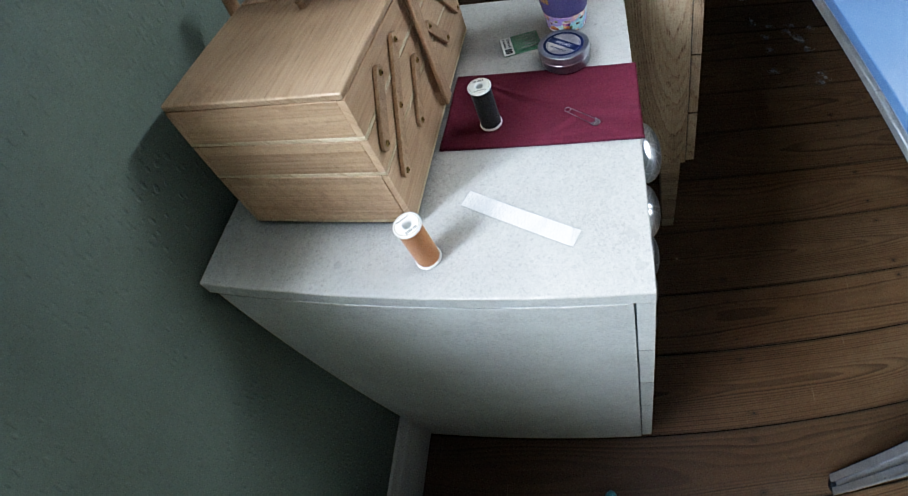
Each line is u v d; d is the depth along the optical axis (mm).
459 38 647
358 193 429
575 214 453
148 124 410
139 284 369
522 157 511
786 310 1028
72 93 328
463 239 445
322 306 430
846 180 1258
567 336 454
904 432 783
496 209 465
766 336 992
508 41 659
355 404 693
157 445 336
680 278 1126
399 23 462
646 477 814
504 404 657
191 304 428
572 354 491
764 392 904
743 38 1751
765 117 1465
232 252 451
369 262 434
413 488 786
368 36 399
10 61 271
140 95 403
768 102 1508
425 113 509
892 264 1060
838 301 1021
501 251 432
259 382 500
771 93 1535
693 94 916
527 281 407
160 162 420
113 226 353
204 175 479
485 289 405
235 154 399
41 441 227
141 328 360
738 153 1379
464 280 413
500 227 451
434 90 541
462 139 535
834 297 1029
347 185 422
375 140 394
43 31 302
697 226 1225
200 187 470
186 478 354
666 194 1141
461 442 895
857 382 880
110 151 362
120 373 323
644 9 792
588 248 425
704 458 826
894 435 784
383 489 709
